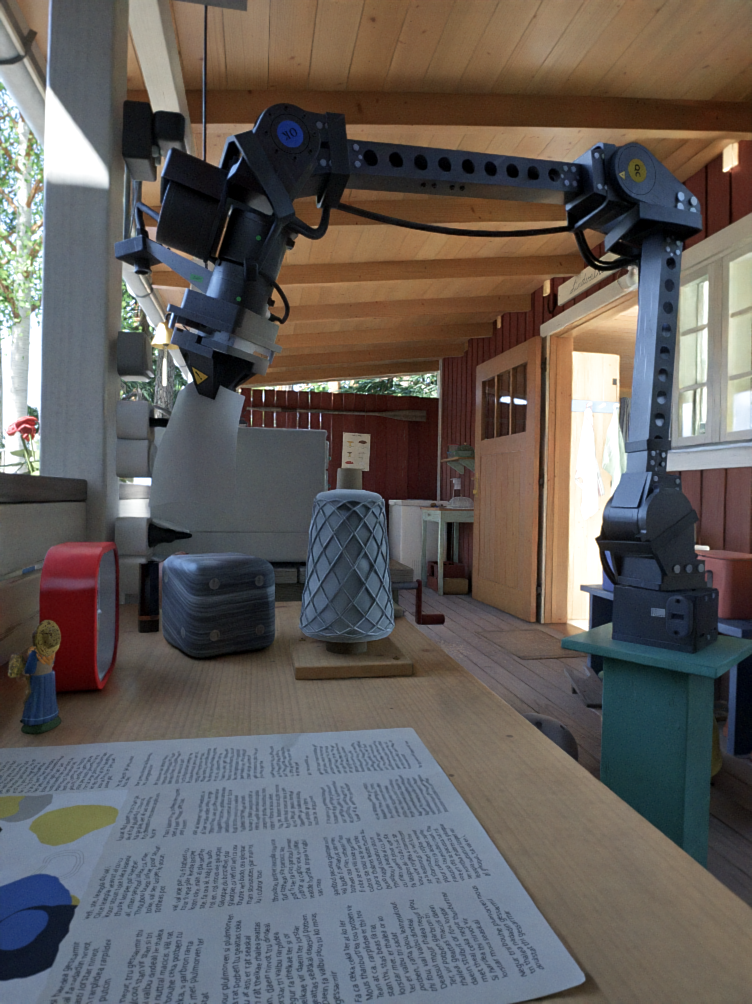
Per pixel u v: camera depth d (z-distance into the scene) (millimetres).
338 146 547
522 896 223
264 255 525
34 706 369
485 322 5210
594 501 4216
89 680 434
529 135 2310
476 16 1663
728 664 645
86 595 427
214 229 515
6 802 285
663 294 709
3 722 387
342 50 1742
